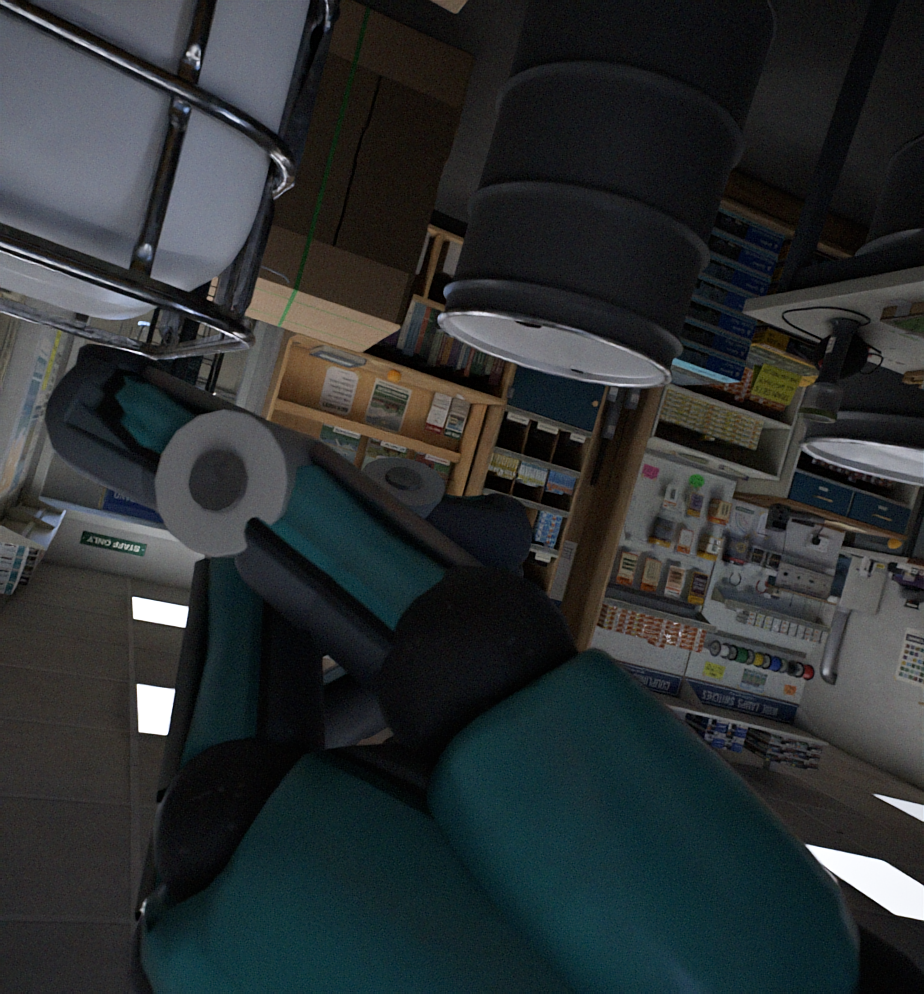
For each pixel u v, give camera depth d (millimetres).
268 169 1169
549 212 2021
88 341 8656
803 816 4803
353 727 100
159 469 67
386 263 2672
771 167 2895
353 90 2623
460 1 730
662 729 55
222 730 62
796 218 3078
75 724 3129
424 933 50
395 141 2662
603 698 55
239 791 58
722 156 2123
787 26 2200
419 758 59
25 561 4623
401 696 58
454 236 4188
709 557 5237
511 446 4638
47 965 1858
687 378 3225
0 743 2835
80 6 981
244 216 1124
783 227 3029
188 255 1094
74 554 5871
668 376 2185
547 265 2010
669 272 2069
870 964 52
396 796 57
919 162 2500
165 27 1017
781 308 1655
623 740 53
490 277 2060
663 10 2002
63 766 2773
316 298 2640
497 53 2652
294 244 2600
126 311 1576
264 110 1104
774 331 3082
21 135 975
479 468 4470
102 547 5918
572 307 1996
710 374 3062
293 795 56
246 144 1089
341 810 55
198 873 57
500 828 52
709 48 2029
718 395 5107
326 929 51
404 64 2649
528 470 4514
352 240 2642
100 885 2177
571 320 1996
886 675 7206
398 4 2557
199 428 66
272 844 54
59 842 2326
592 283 1998
